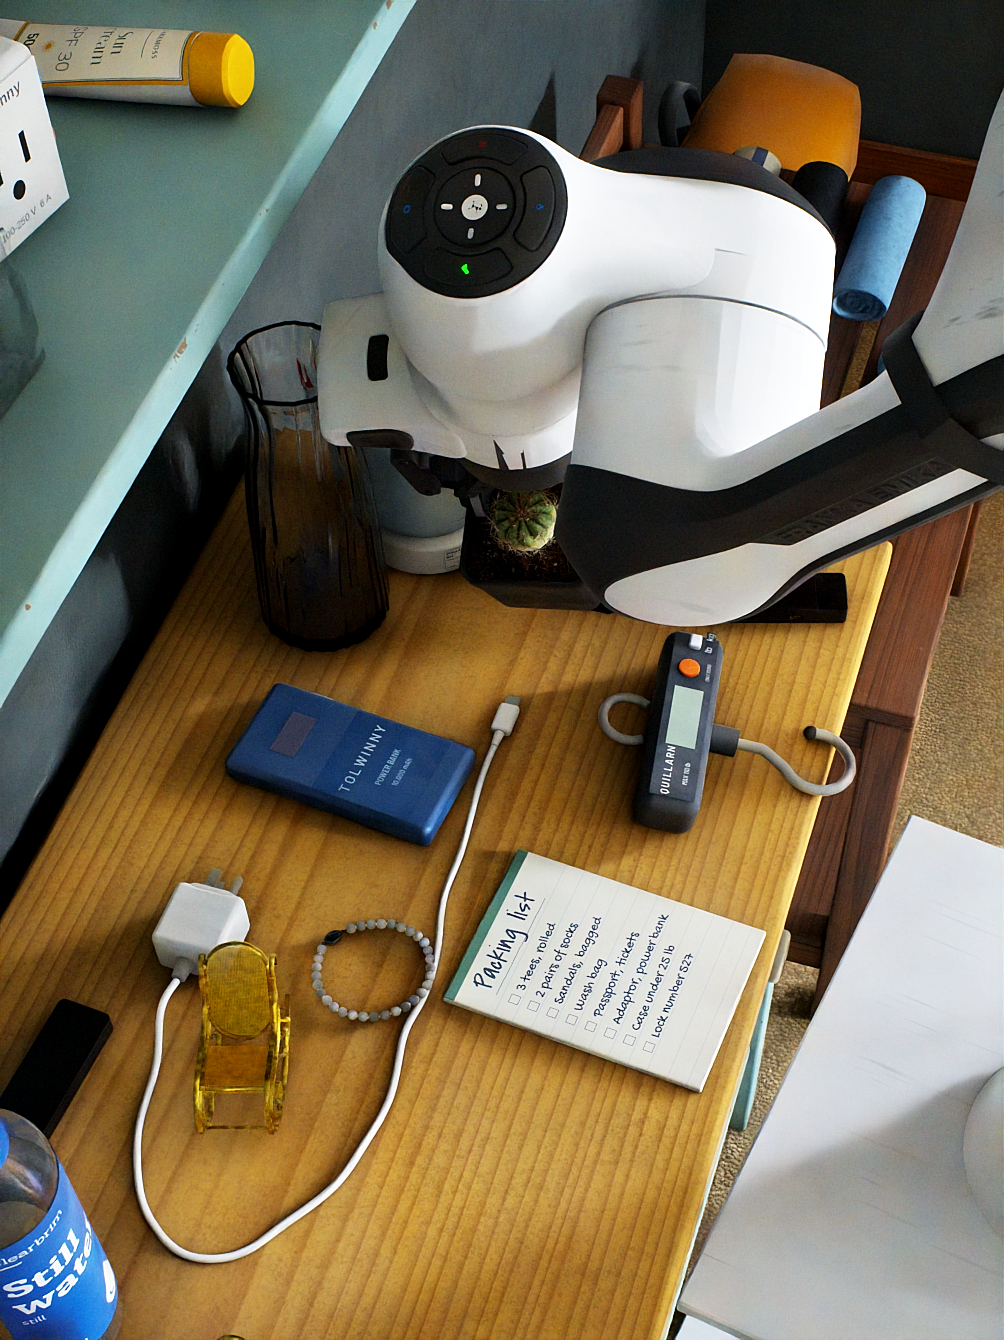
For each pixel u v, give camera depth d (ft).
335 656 4.137
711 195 2.601
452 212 2.522
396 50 4.890
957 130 8.355
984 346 2.160
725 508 2.466
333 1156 3.506
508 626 4.176
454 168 2.531
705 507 2.488
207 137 2.613
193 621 4.196
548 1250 3.403
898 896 3.937
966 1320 3.452
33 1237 2.890
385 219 2.577
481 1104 3.559
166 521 4.244
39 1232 2.896
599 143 6.067
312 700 4.004
